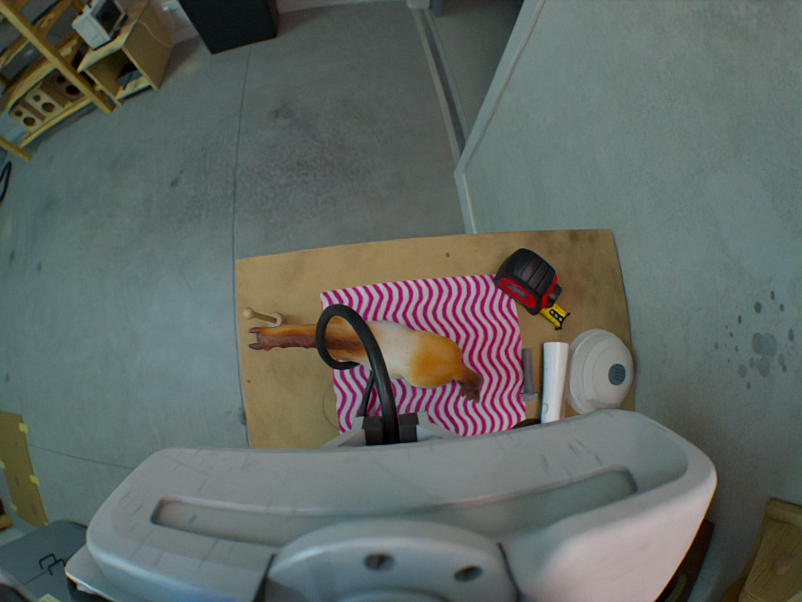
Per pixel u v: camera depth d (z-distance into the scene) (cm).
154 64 123.4
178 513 7.7
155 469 9.7
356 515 8.0
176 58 135.9
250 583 5.2
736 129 15.5
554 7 37.2
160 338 116.6
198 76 132.9
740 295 19.9
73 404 113.0
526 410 39.1
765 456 14.0
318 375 39.9
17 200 128.4
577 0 30.8
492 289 40.8
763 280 16.4
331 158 124.6
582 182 47.8
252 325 40.7
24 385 113.7
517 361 39.7
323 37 134.3
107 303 118.6
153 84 127.3
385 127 126.2
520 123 64.9
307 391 39.7
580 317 40.4
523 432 10.7
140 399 113.6
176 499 8.3
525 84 57.5
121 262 120.7
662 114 25.8
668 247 30.9
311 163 124.4
